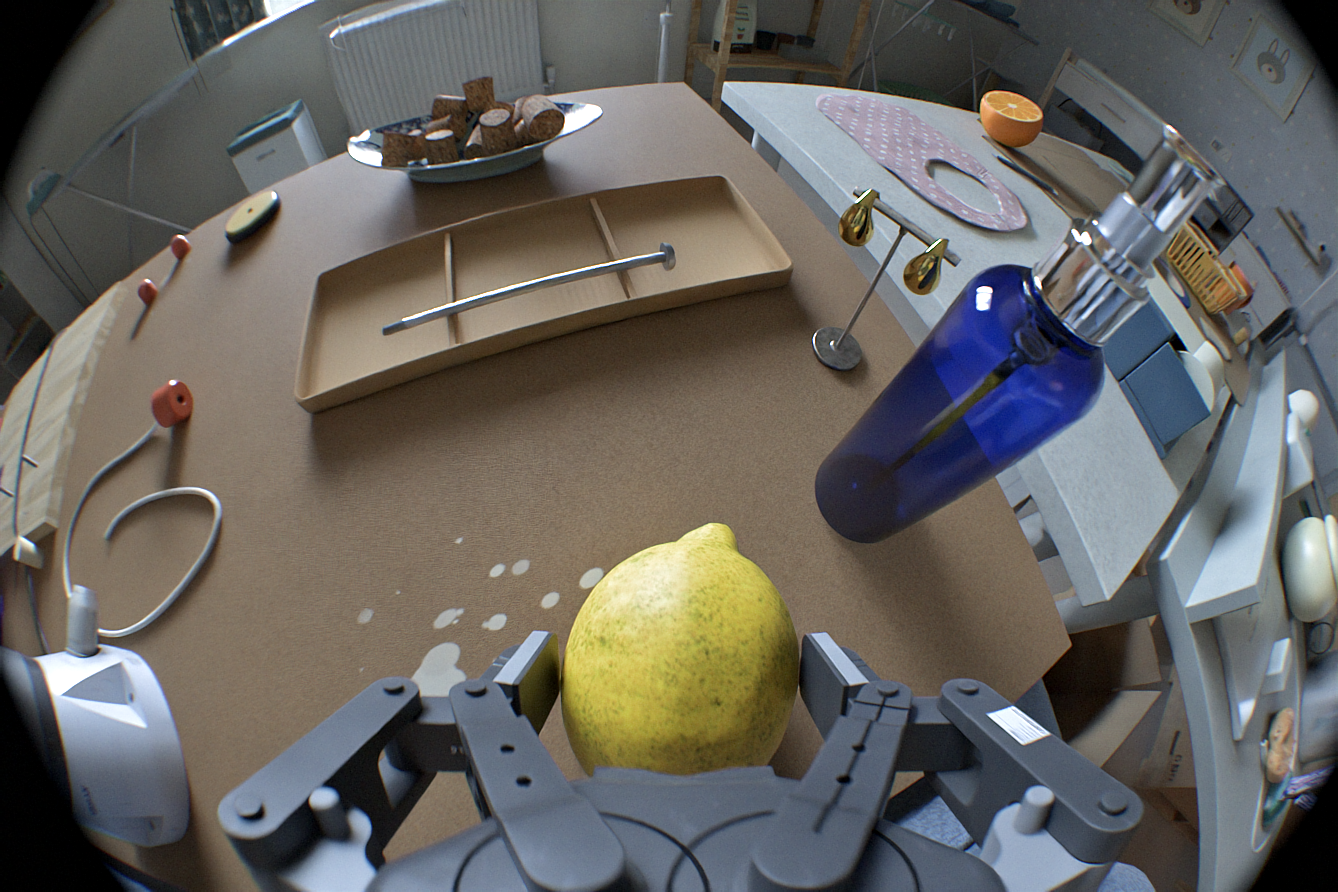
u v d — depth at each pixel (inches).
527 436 8.04
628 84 70.11
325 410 7.78
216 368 7.87
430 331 8.81
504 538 7.12
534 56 56.00
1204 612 6.46
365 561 6.55
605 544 7.28
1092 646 26.15
